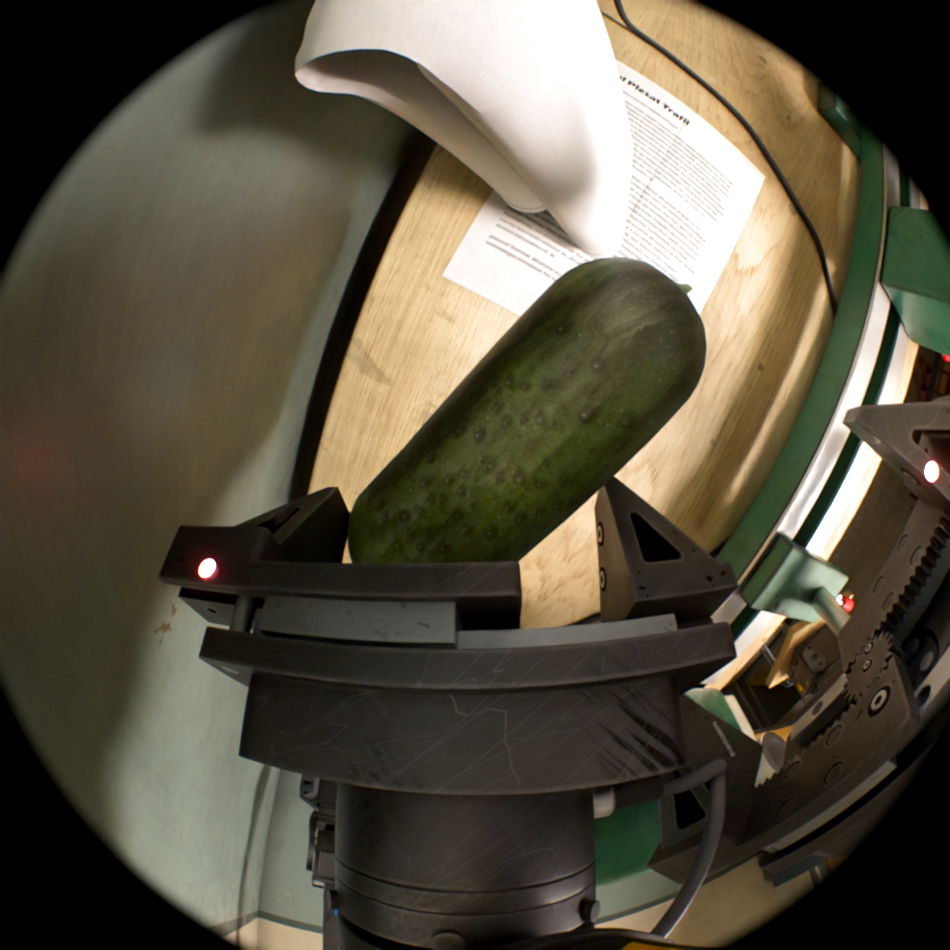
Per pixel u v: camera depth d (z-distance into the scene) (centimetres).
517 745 5.3
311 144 9.3
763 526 25.3
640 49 13.6
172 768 11.4
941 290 8.7
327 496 11.7
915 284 11.3
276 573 7.2
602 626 7.0
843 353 19.7
